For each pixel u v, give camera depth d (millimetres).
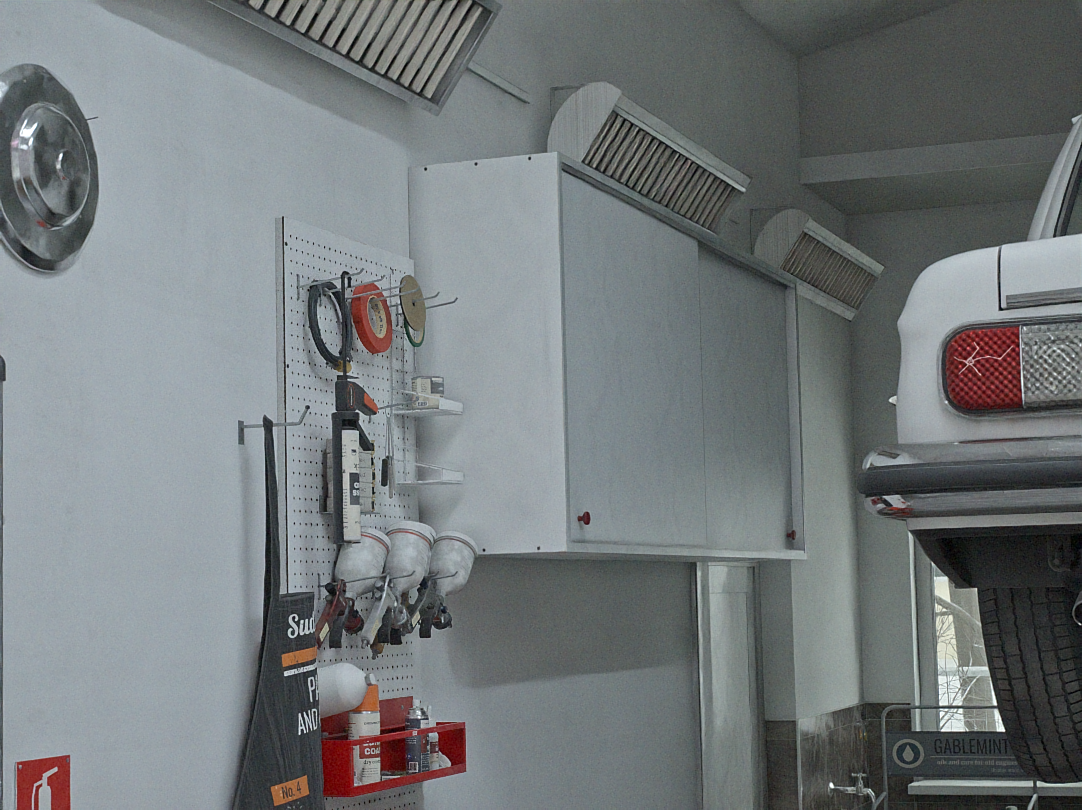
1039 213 4694
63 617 3471
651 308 5340
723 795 7456
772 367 6549
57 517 3470
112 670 3599
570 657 5696
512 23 5549
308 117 4407
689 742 6661
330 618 4187
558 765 5566
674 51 6924
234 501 4025
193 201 3942
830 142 8457
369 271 4592
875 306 9152
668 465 5402
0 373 3284
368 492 4350
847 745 8658
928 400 3569
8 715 3315
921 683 9059
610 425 4992
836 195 8750
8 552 3339
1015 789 8646
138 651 3679
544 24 5778
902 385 3620
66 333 3524
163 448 3794
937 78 8322
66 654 3473
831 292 8202
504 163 4778
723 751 7486
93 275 3611
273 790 3914
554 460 4679
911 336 3610
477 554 4689
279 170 4272
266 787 3906
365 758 4230
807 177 8459
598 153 5645
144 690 3690
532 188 4748
